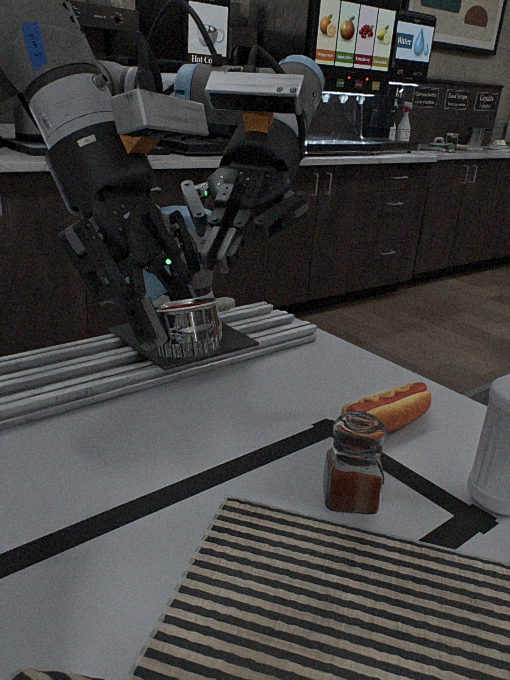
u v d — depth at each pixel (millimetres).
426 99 4138
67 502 618
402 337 3055
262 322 1054
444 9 3941
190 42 2404
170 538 578
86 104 435
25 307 2249
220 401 838
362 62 2924
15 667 443
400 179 3304
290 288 3078
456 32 4089
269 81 527
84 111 434
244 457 713
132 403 817
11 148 2363
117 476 663
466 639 490
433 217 3729
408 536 602
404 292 3782
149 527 590
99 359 871
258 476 679
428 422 819
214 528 592
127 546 564
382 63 3006
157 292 752
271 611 502
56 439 724
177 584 523
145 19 2603
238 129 581
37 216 2157
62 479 653
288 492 656
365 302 3547
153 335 438
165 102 414
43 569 532
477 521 630
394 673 456
